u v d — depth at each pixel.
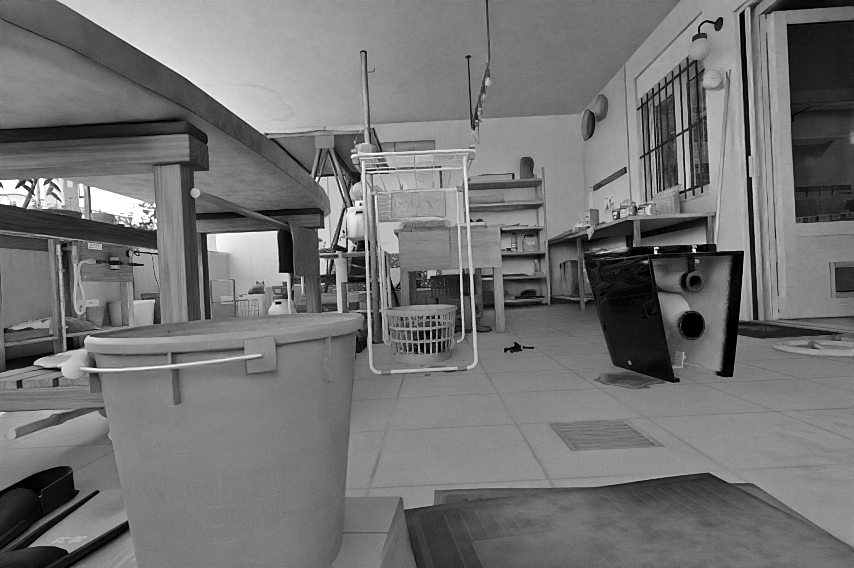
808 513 0.689
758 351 2.031
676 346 1.845
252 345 0.400
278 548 0.439
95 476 0.967
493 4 3.785
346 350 0.499
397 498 0.650
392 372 1.907
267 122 6.191
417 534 0.660
